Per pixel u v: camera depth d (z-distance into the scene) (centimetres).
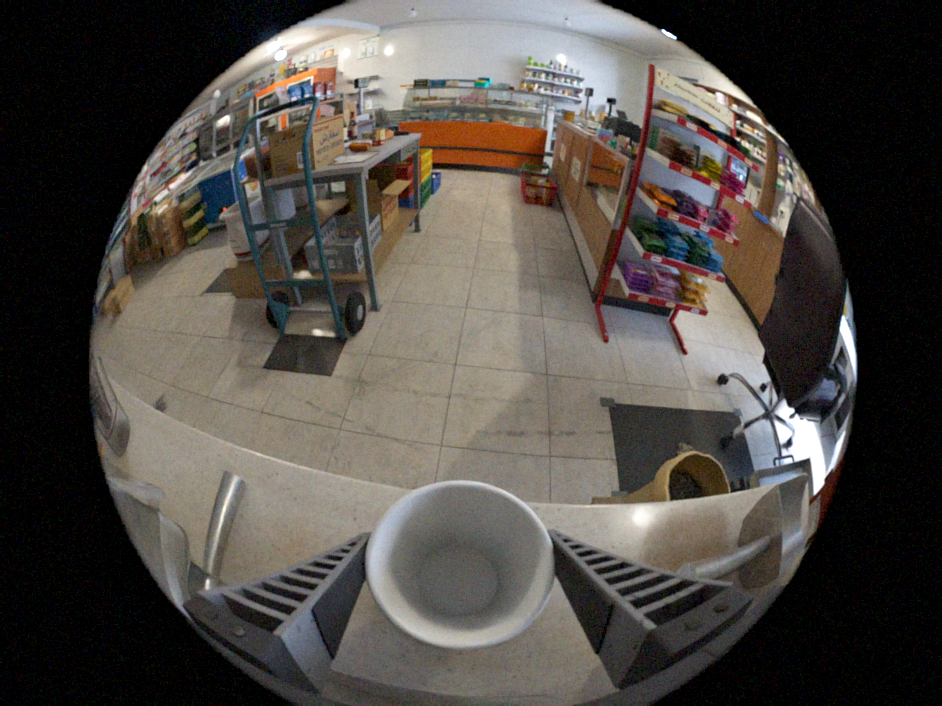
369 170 189.9
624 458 117.9
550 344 158.9
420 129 323.2
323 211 207.9
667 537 18.2
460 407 132.0
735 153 73.0
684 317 185.5
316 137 105.4
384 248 178.2
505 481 111.5
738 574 14.5
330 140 118.2
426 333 159.4
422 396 134.5
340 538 17.9
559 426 127.9
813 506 21.2
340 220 177.0
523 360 150.8
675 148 86.6
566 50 335.4
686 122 73.1
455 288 185.5
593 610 6.6
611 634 5.4
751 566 13.2
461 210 267.2
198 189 215.5
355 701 9.1
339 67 374.8
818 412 73.0
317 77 340.1
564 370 148.0
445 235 231.3
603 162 177.3
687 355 160.8
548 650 13.4
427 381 139.9
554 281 197.1
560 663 12.6
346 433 120.3
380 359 146.8
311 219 105.5
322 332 156.9
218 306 171.2
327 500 19.6
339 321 144.2
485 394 136.9
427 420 127.0
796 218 59.8
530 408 133.2
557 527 19.4
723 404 137.6
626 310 183.3
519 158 343.8
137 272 233.6
